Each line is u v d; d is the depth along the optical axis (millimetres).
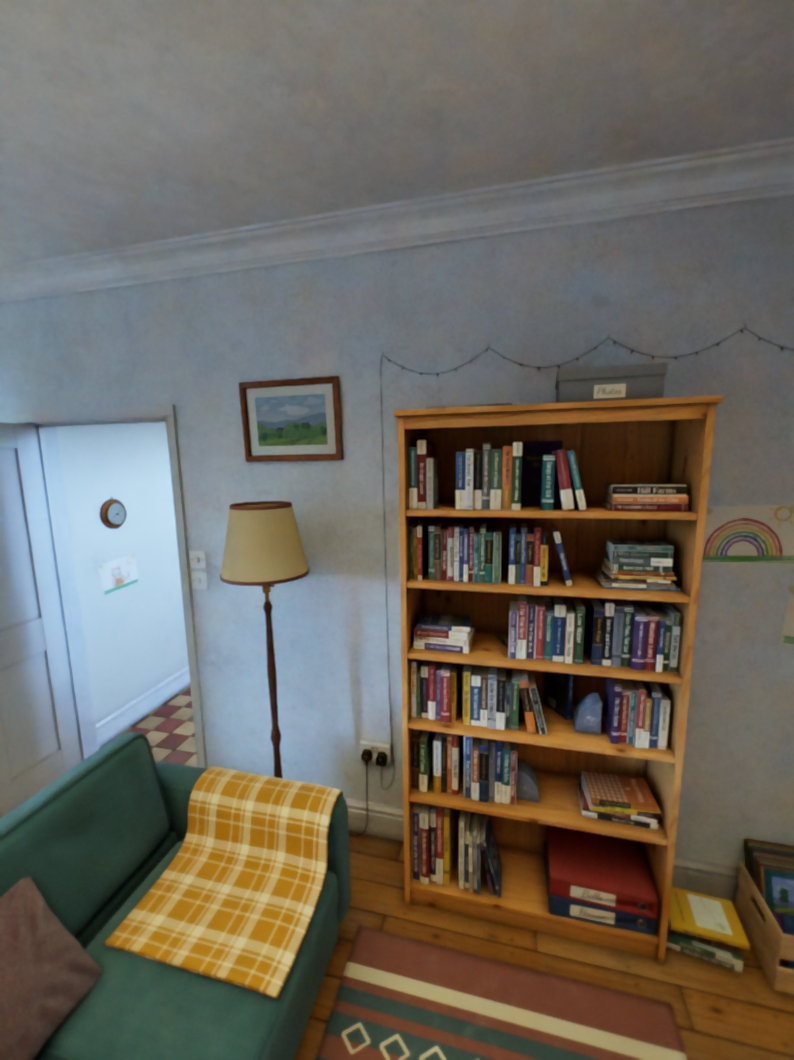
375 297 1824
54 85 1118
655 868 1679
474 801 1754
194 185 1529
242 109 1204
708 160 1414
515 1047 1402
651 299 1591
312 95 1162
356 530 2002
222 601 2236
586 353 1668
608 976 1593
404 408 1865
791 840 1757
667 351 1603
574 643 1571
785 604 1636
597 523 1720
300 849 1537
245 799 1638
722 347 1561
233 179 1500
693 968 1614
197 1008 1147
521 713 1789
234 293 1969
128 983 1201
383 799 2186
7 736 2262
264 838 1573
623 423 1644
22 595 2321
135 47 1020
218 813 1632
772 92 1178
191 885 1467
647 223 1559
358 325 1858
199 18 956
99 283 2103
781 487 1583
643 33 1007
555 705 1794
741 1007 1497
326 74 1100
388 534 1968
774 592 1638
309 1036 1441
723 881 1826
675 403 1333
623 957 1653
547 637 1602
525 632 1608
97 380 2215
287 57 1052
